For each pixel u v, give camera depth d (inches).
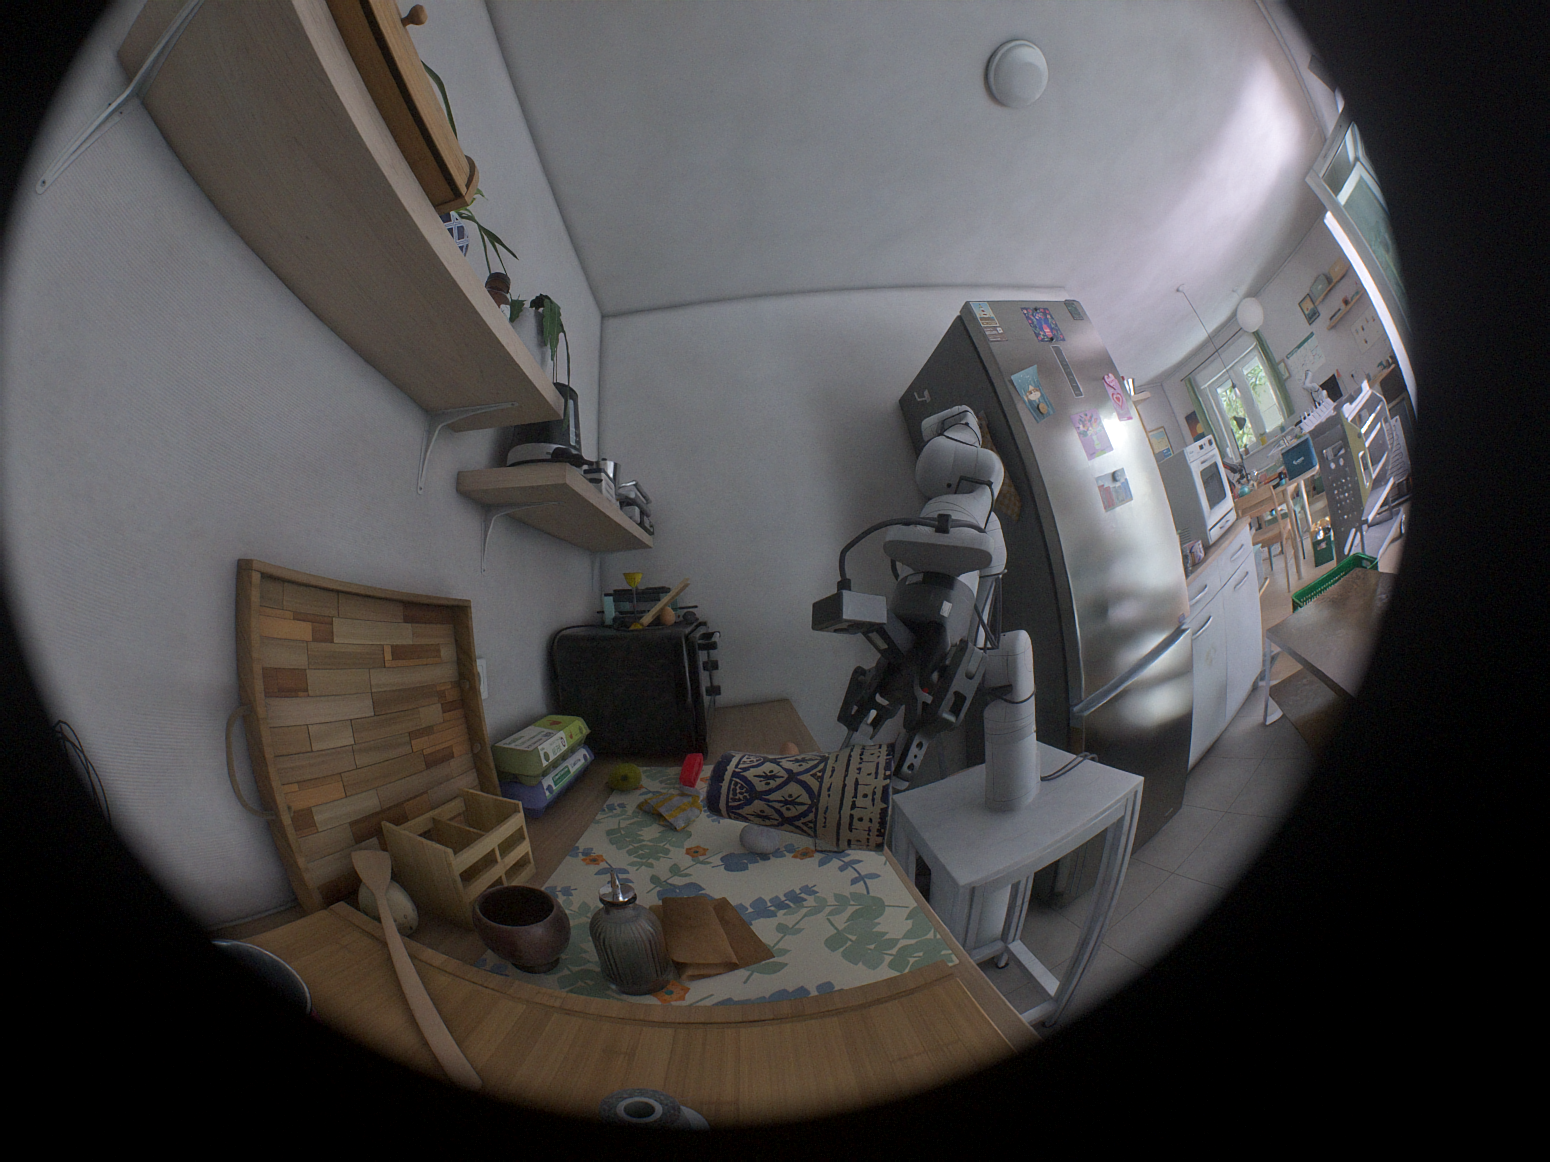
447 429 25.13
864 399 64.42
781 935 6.02
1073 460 30.20
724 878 10.53
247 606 7.07
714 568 54.44
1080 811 7.70
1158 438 128.31
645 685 30.13
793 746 24.56
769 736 31.71
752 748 29.07
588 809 18.10
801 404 64.93
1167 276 63.75
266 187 7.37
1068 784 10.72
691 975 4.13
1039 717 24.61
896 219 59.31
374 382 18.06
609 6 28.45
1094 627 22.43
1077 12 18.78
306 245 10.23
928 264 69.08
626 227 58.43
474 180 12.97
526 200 41.41
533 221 43.67
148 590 3.39
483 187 30.98
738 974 4.09
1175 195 39.33
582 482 28.09
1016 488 34.22
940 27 28.81
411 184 10.65
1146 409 137.15
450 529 23.65
